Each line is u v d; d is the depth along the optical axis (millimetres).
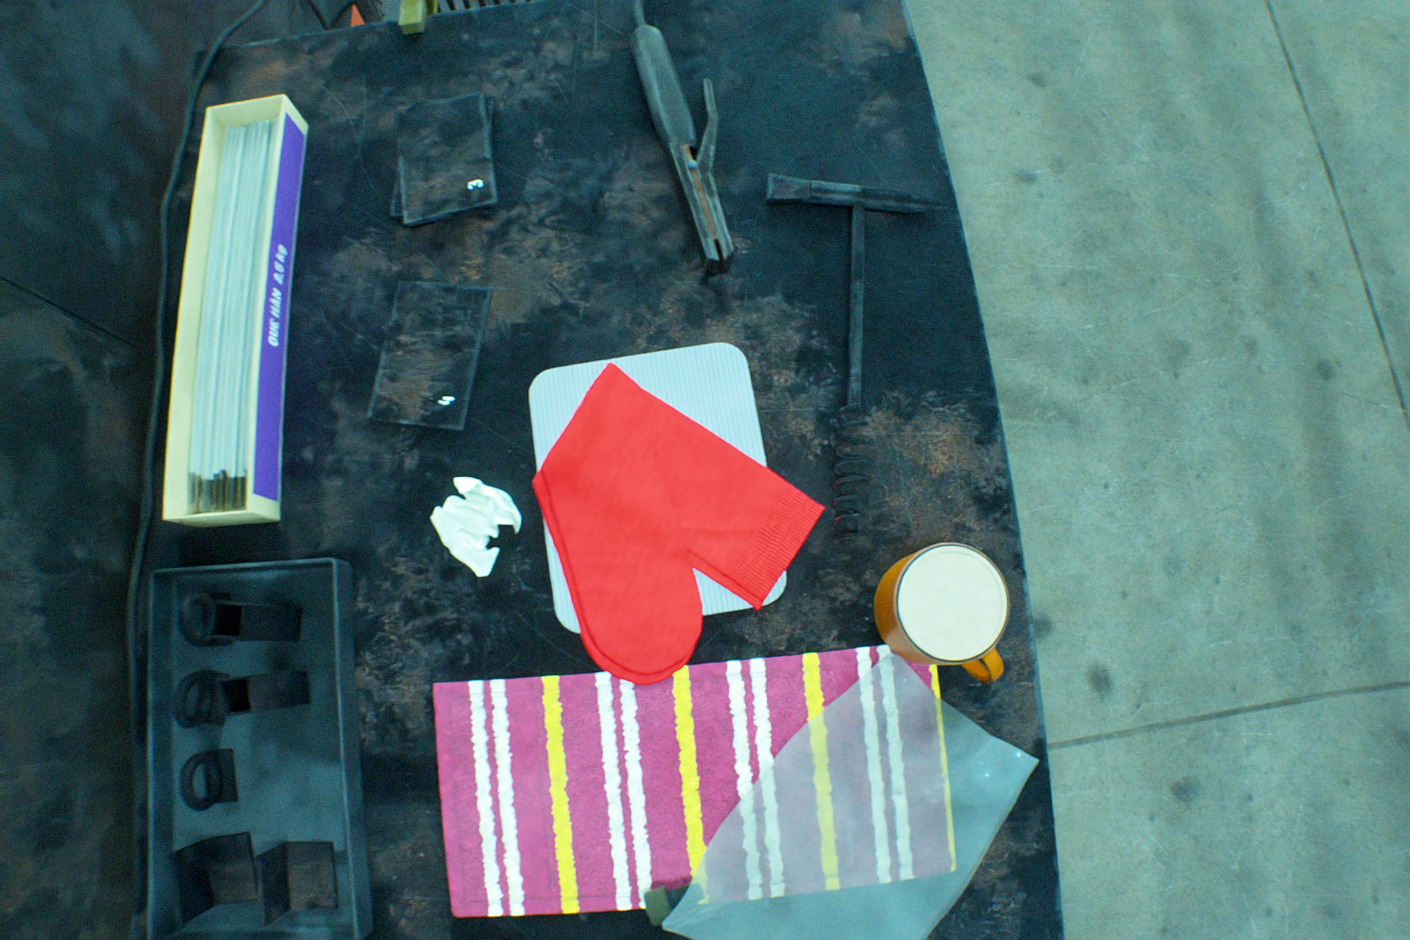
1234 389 1427
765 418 582
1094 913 1218
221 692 457
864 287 605
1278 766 1268
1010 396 1422
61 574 529
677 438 570
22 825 472
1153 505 1376
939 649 490
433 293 599
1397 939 1203
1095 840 1246
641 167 629
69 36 568
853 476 547
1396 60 1610
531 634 548
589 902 503
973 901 506
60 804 502
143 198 652
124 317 622
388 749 529
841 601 553
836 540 545
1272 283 1479
